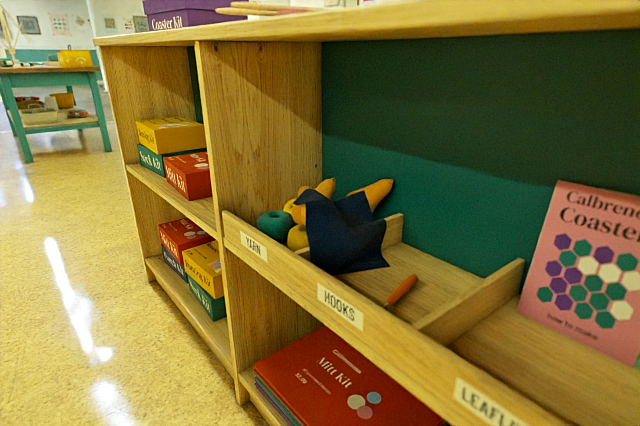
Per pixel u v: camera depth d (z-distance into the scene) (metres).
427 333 0.494
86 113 3.860
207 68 0.742
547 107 0.556
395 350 0.501
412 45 0.702
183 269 1.401
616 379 0.490
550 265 0.573
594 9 0.247
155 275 1.629
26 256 1.846
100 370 1.181
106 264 1.768
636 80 0.475
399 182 0.804
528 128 0.583
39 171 3.159
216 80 0.760
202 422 1.011
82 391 1.110
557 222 0.565
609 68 0.492
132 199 1.491
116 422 1.016
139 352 1.248
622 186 0.511
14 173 3.111
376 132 0.820
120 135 1.402
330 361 0.952
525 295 0.601
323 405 0.835
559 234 0.563
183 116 1.520
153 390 1.108
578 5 0.253
